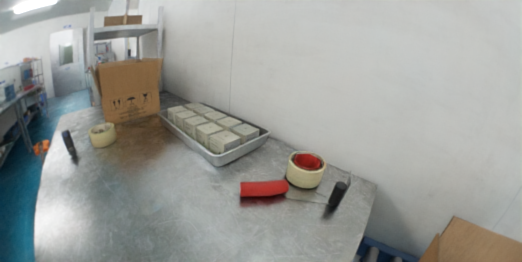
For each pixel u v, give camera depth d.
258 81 0.632
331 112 0.487
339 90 0.454
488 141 0.182
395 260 0.292
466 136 0.234
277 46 0.542
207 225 0.286
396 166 0.387
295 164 0.398
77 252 0.147
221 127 0.575
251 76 0.647
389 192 0.410
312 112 0.527
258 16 0.553
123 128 0.583
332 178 0.438
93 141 0.426
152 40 1.235
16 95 0.968
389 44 0.330
